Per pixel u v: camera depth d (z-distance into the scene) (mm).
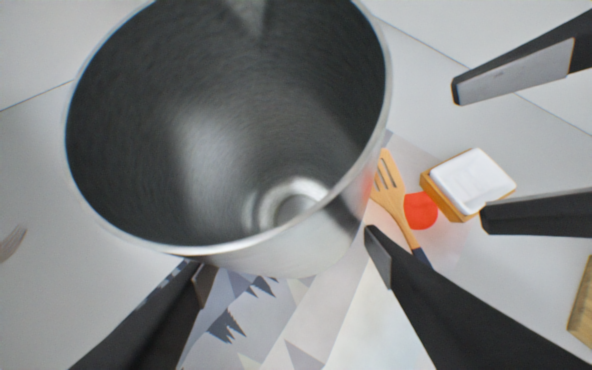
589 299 345
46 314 297
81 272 322
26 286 309
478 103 541
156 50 55
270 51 66
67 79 469
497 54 545
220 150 97
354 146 84
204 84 70
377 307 329
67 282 315
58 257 328
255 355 294
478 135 495
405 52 607
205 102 75
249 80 76
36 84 441
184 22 54
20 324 291
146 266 331
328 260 74
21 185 370
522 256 382
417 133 484
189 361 286
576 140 512
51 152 399
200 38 58
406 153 456
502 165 464
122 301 310
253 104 87
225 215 113
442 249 375
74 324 295
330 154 115
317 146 115
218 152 96
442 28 584
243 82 76
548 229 50
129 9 470
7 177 374
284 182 145
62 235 341
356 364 298
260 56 68
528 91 548
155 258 337
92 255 332
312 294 330
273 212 143
